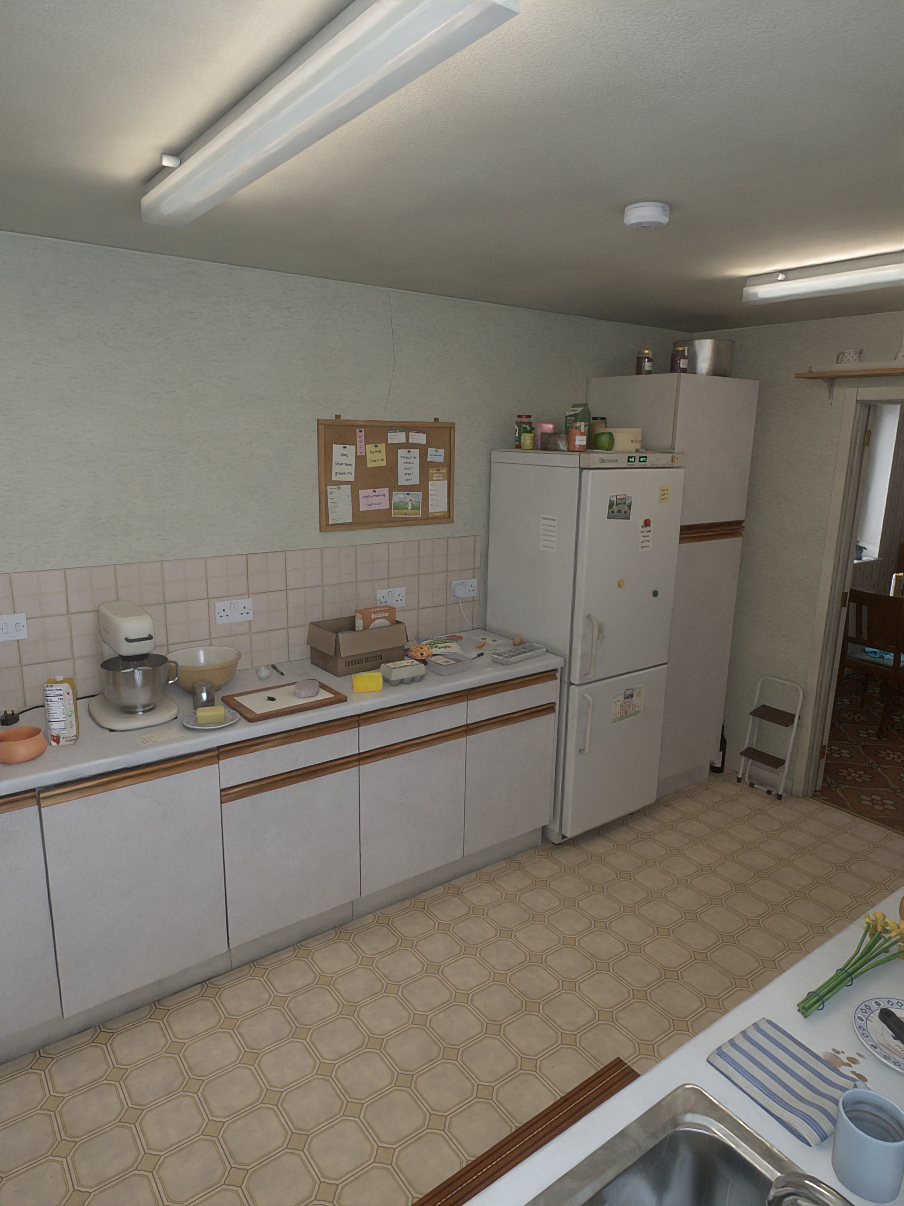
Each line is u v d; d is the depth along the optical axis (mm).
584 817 3373
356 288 2933
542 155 1536
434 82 1224
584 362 3714
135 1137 2005
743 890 3146
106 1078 2184
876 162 1541
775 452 3850
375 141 1479
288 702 2571
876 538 5955
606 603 3177
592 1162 983
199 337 2625
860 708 5298
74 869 2155
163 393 2592
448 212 1948
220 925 2487
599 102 1286
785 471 3819
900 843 3538
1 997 2121
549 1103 2130
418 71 1006
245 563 2878
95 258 2393
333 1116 2077
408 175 1672
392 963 2674
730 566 3811
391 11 907
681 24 1038
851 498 3609
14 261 2271
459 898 3053
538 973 2639
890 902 1554
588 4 994
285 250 2402
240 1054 2275
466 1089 2170
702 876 3240
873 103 1271
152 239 2296
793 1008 1260
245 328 2712
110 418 2509
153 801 2262
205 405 2682
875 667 4805
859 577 5853
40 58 1173
